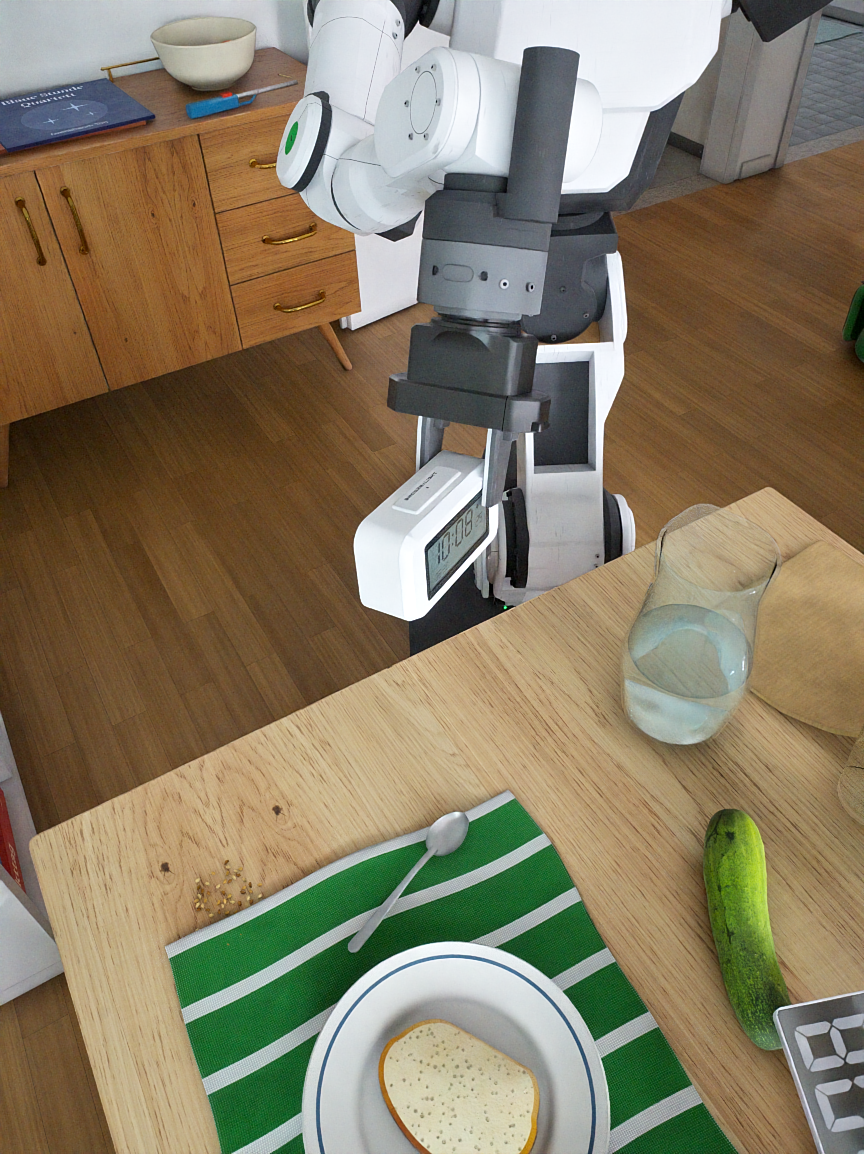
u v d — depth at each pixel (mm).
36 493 2213
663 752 767
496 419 608
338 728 795
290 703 1736
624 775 752
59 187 1825
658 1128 568
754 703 800
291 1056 604
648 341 2628
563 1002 604
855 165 3494
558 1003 605
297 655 1821
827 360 2529
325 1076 579
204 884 695
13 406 2062
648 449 2266
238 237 2091
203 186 1975
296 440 2336
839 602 877
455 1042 587
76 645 1857
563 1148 549
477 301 576
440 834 713
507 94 543
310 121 737
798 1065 557
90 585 1980
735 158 3347
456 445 2301
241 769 768
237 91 2013
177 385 2536
